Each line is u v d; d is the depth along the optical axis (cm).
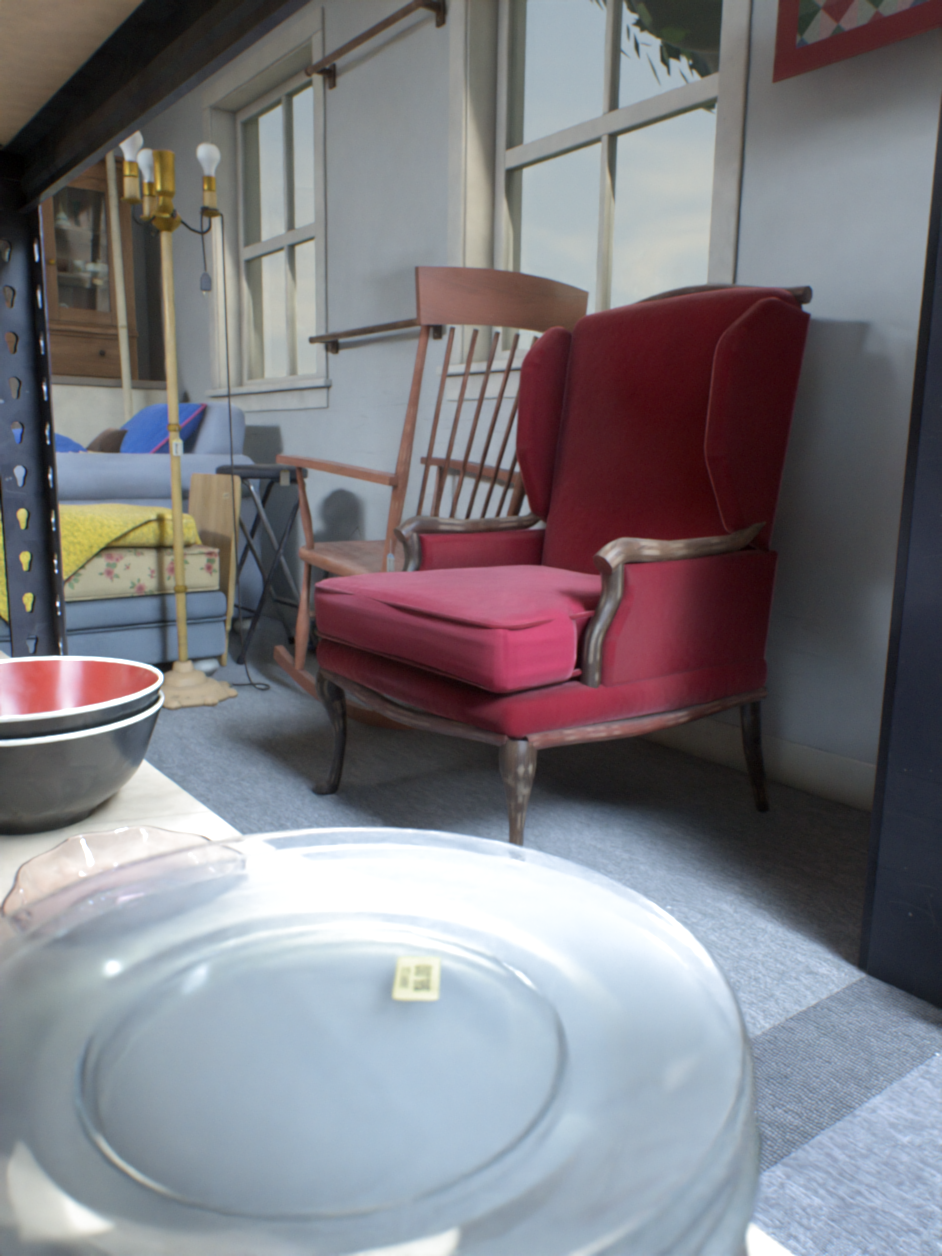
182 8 53.8
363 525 342.8
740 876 164.5
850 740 197.7
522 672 146.7
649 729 164.7
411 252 303.6
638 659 161.4
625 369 200.8
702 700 172.5
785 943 142.1
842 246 188.7
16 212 83.0
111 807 62.5
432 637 157.6
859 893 158.8
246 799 196.9
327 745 233.8
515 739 150.2
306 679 275.7
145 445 354.8
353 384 339.0
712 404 170.8
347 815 189.2
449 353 220.4
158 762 219.2
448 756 226.8
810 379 197.0
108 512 273.4
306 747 231.9
